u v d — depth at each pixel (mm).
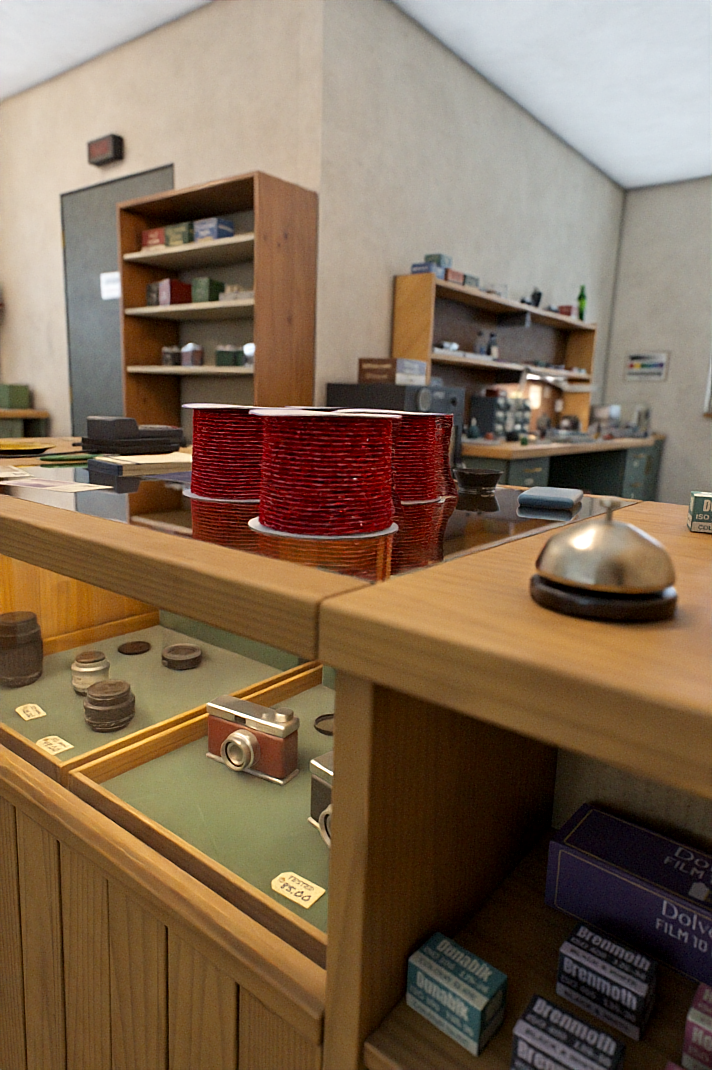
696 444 4966
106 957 657
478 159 3467
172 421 3246
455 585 445
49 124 3677
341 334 2846
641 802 638
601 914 557
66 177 3646
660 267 4970
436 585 443
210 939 536
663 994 506
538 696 321
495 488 945
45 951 737
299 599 411
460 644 345
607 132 4029
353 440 579
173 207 2847
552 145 4069
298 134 2660
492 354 3587
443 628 359
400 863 465
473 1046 451
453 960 481
